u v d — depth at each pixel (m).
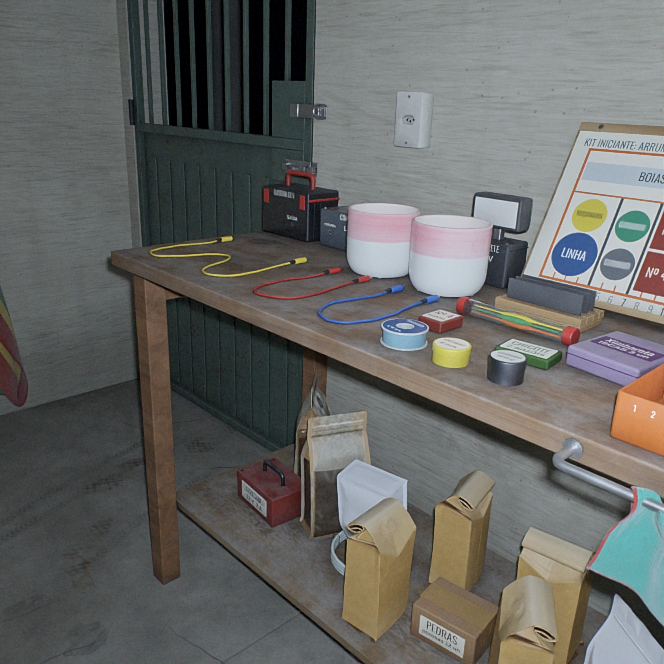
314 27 1.684
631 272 1.080
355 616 1.244
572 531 1.435
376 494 1.287
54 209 2.403
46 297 2.470
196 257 1.365
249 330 2.204
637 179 1.114
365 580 1.204
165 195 2.426
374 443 1.842
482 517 1.316
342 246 1.468
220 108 4.335
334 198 1.556
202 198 2.253
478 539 1.322
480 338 0.956
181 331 2.550
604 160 1.161
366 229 1.219
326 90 1.695
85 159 2.432
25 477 2.084
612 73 1.177
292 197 1.541
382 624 1.224
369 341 0.928
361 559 1.198
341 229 1.459
